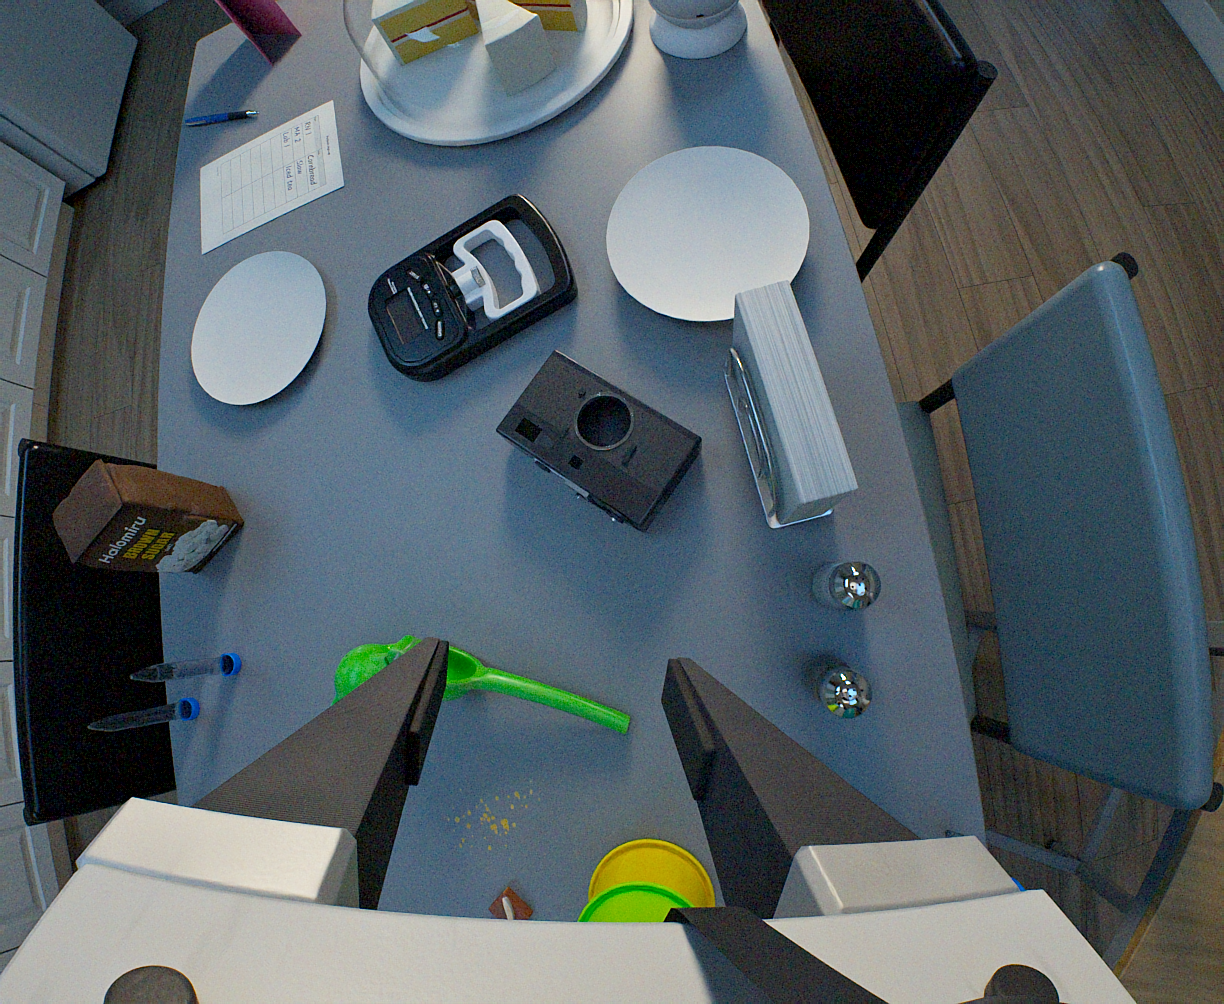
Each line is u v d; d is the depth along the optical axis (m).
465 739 0.505
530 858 0.479
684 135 0.557
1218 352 1.062
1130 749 0.378
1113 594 0.400
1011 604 0.537
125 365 1.618
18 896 1.144
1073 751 0.447
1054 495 0.464
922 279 1.219
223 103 0.698
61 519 0.451
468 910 0.481
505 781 0.493
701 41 0.551
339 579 0.552
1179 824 0.376
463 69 0.610
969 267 1.203
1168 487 0.349
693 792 0.100
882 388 0.485
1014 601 0.532
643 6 0.594
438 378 0.560
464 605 0.524
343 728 0.083
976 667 1.084
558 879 0.472
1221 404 1.047
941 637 0.446
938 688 0.441
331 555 0.557
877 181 0.598
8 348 1.463
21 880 1.172
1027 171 1.207
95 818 1.409
